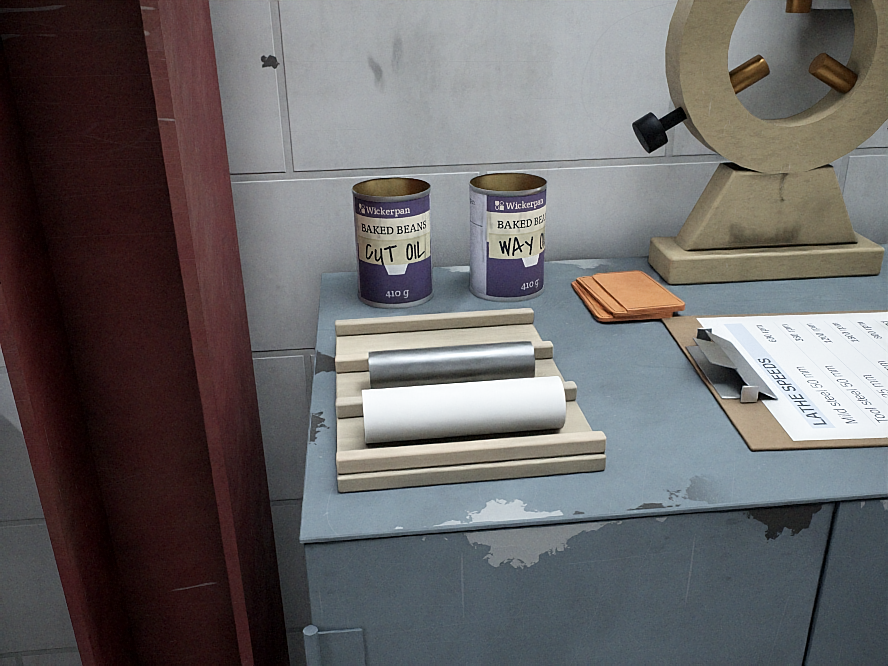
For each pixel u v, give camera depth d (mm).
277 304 920
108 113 708
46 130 708
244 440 849
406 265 780
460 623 521
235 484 781
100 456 837
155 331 790
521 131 871
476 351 610
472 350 611
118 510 864
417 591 507
